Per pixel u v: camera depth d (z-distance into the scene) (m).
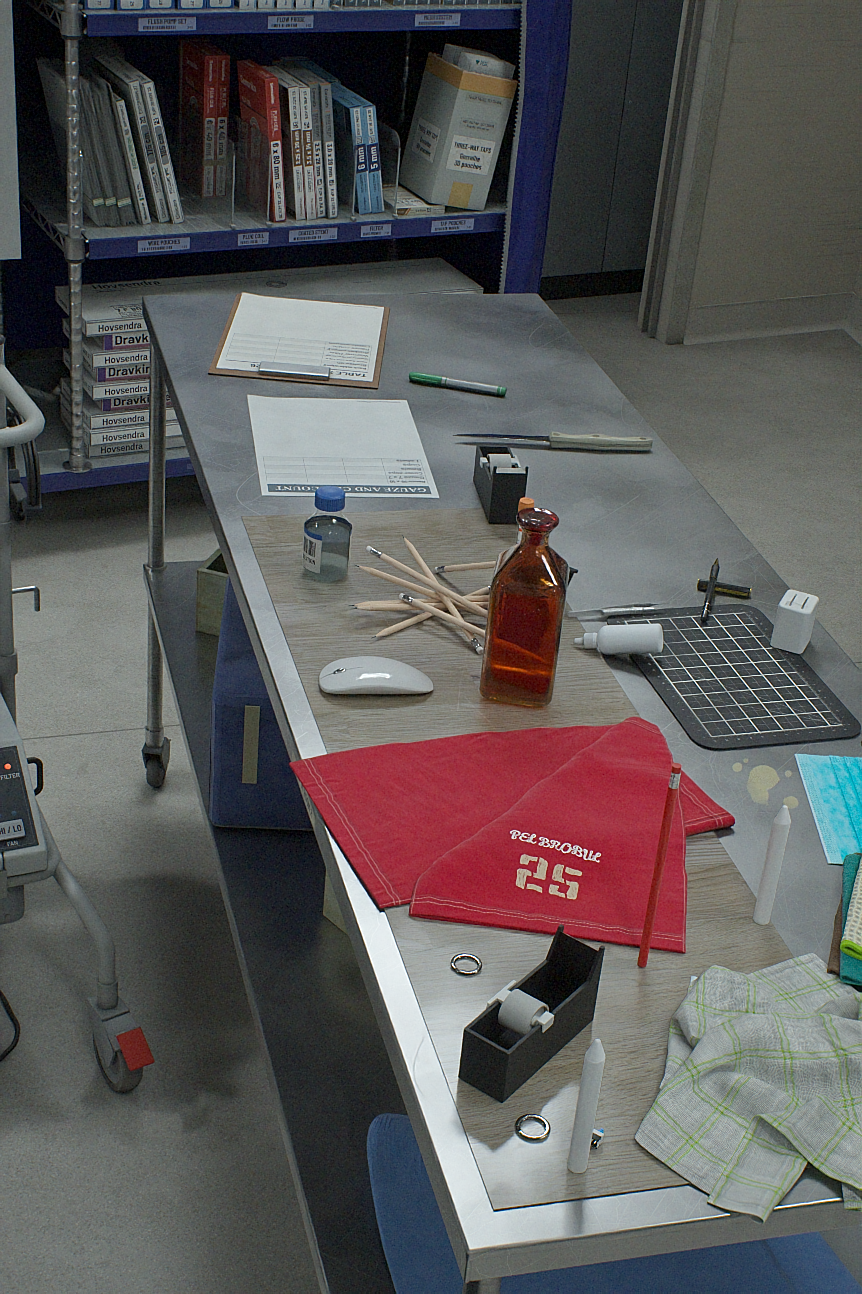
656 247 5.200
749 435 4.725
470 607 1.938
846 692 1.892
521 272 3.953
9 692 2.623
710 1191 1.279
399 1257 1.761
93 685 3.427
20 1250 2.280
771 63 4.962
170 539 3.961
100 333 3.709
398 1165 1.845
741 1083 1.341
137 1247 2.299
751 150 5.069
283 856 2.310
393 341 2.655
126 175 3.593
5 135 3.454
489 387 2.504
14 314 4.228
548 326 2.762
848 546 4.207
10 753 2.476
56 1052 2.585
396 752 1.717
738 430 4.748
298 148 3.687
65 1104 2.500
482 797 1.666
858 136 5.208
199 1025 2.656
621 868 1.584
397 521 2.147
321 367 2.510
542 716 1.801
